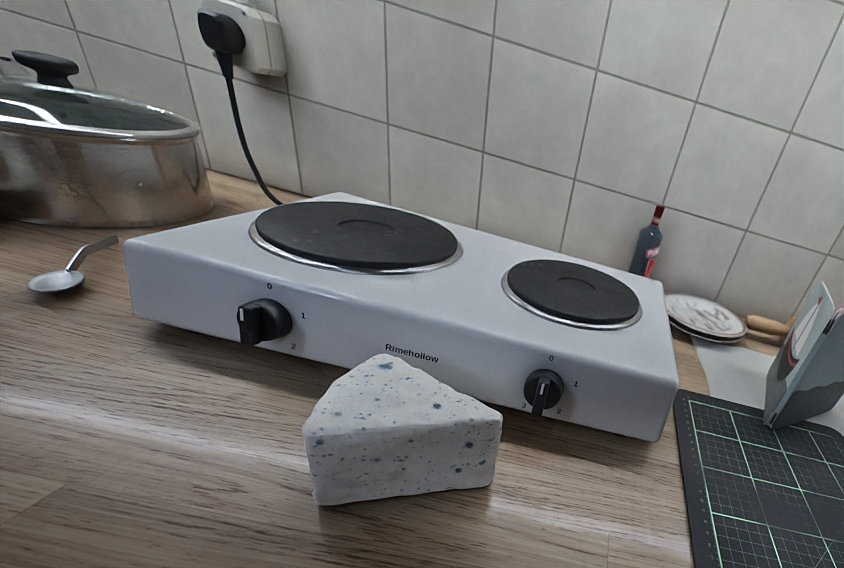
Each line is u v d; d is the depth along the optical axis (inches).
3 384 10.01
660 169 24.06
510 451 12.56
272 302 12.09
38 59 15.46
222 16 19.24
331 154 24.71
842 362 17.09
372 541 9.19
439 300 13.59
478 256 17.83
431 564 9.11
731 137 22.96
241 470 9.78
